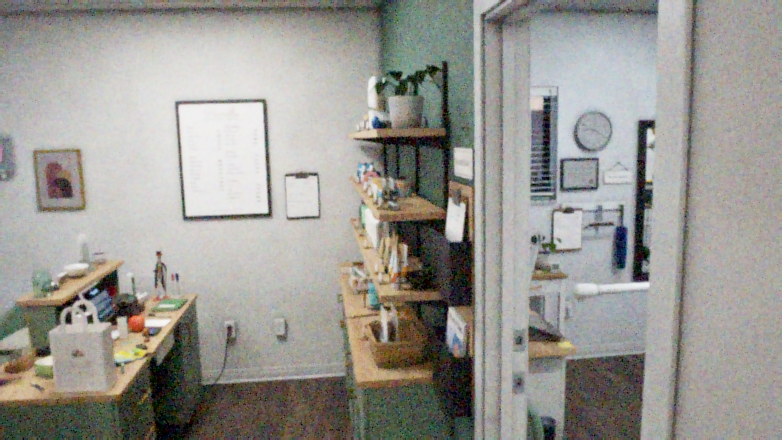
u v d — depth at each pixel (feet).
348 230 13.460
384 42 12.344
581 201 14.039
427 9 7.545
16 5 11.365
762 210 1.923
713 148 2.160
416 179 8.713
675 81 2.308
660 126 2.427
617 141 13.939
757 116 1.927
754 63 1.927
